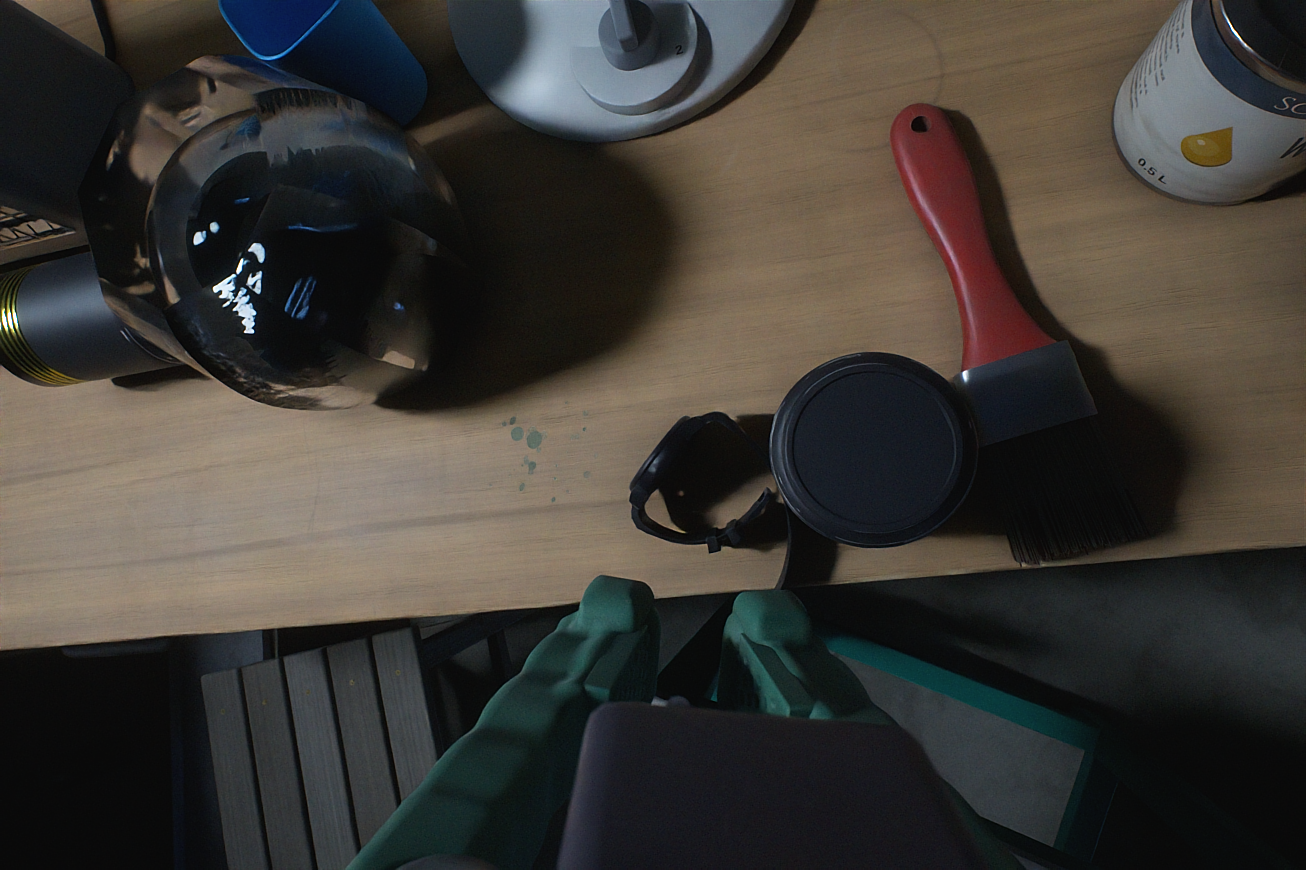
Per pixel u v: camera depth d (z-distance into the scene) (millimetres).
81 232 460
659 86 382
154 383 476
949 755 1128
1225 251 334
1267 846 658
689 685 557
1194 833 711
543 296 415
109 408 483
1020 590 1128
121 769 1150
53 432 493
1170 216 341
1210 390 330
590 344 405
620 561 388
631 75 386
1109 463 322
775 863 50
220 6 365
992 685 1016
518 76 411
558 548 397
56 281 407
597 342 404
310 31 350
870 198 376
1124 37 354
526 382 412
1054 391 328
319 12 408
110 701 1169
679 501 384
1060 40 361
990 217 360
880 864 51
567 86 402
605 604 160
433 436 423
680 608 1253
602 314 405
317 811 887
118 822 1141
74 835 1159
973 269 345
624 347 400
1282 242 329
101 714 1170
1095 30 357
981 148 365
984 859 53
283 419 449
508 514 406
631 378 397
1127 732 1074
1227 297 332
